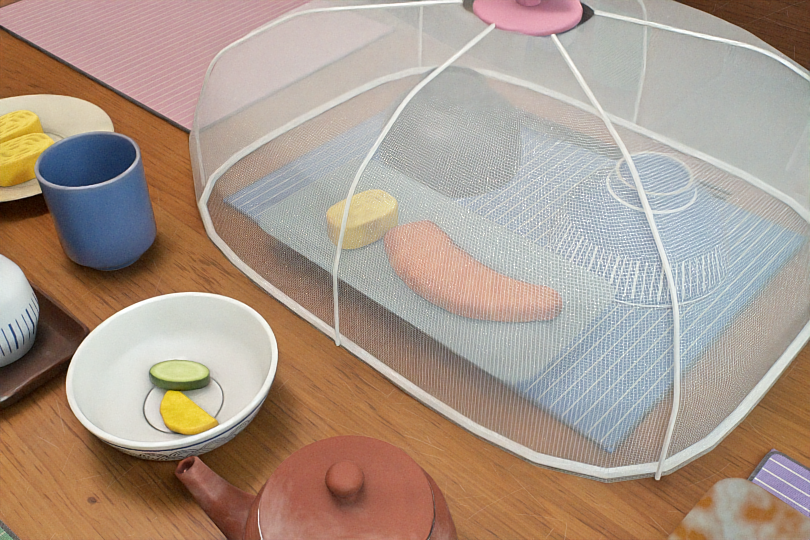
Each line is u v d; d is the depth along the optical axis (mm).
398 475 397
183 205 673
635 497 476
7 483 484
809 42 680
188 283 606
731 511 450
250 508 420
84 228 575
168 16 912
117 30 888
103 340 513
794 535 438
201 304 534
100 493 479
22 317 527
